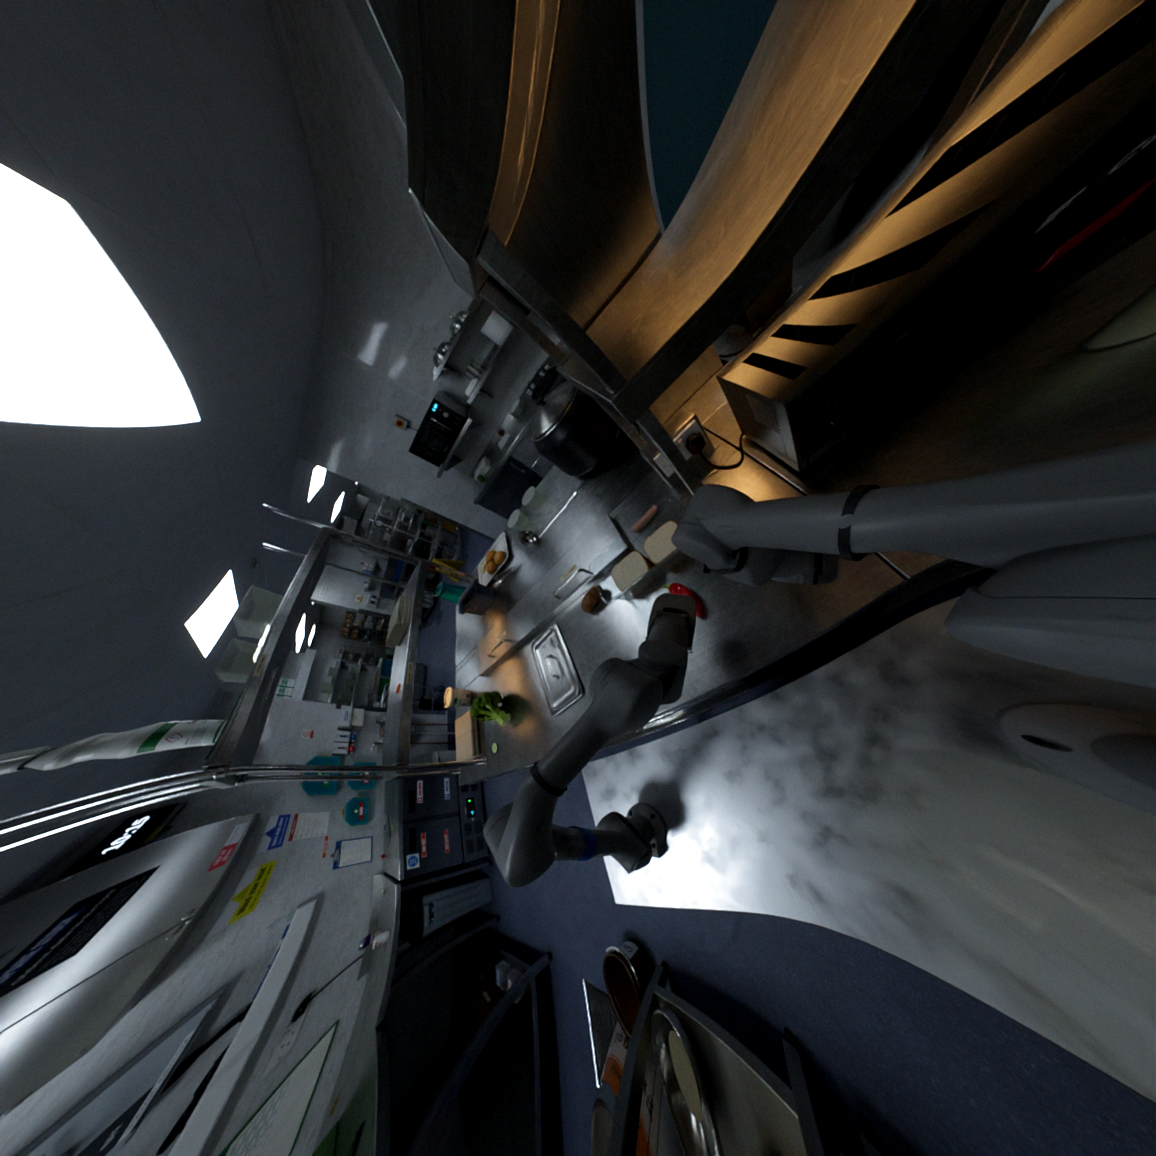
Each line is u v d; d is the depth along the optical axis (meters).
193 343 0.878
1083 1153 0.552
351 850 1.897
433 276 1.427
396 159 1.140
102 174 0.727
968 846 0.245
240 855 1.508
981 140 0.298
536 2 0.221
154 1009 1.267
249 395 1.150
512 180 0.258
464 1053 1.025
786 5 0.342
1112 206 0.275
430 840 1.934
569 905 1.442
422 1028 1.591
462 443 2.500
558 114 0.364
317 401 1.812
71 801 0.447
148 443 0.852
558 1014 1.249
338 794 2.118
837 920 0.285
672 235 0.414
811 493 0.482
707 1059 0.748
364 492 6.832
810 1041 0.706
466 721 1.262
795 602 0.467
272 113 1.005
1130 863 0.218
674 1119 0.744
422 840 1.895
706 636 0.587
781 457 0.521
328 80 1.059
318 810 1.927
